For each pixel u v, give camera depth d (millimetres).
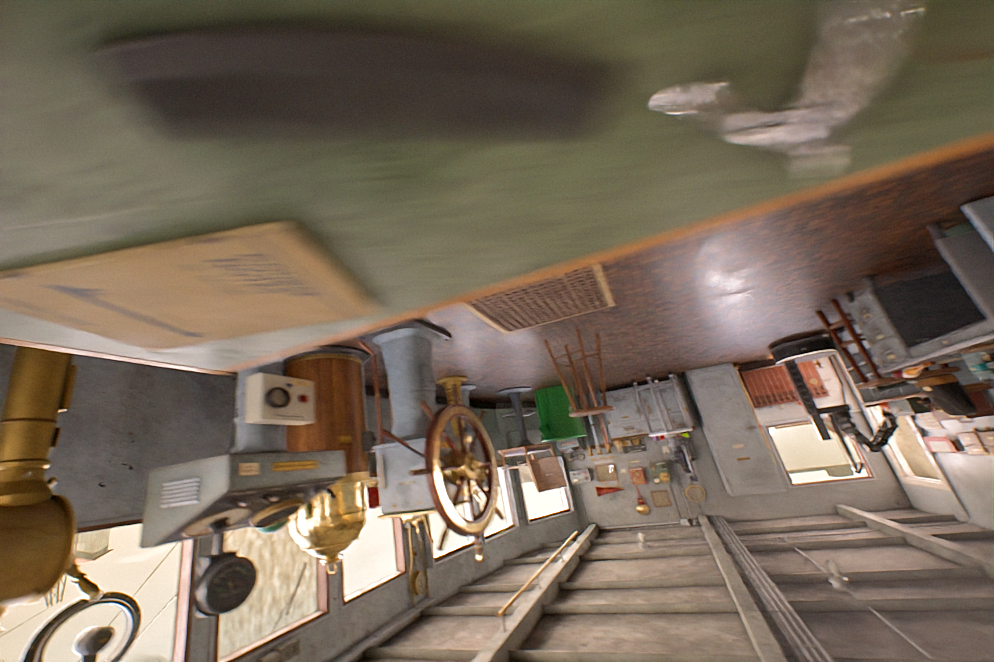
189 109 143
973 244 2015
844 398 5242
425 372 2435
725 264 2246
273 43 124
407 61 135
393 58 133
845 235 2101
